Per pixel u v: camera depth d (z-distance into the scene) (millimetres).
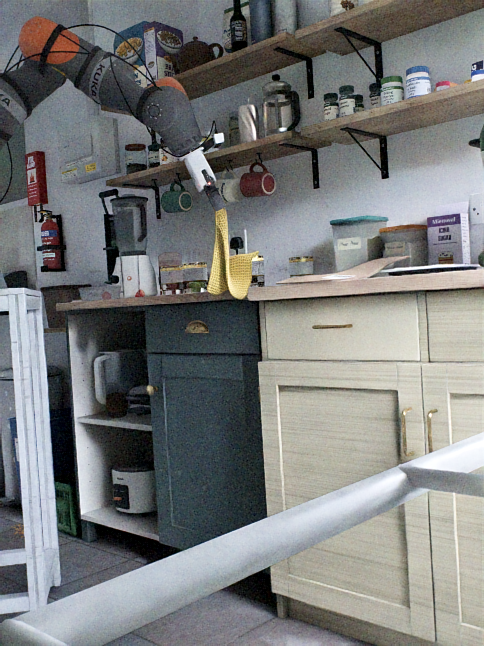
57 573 2219
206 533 2194
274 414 1894
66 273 3390
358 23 1993
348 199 2277
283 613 1944
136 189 2997
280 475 1892
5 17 3580
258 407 2007
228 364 2078
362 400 1710
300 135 2188
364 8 1920
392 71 2142
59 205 3396
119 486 2609
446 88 1774
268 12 2310
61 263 3375
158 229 2916
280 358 1891
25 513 1842
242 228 2598
